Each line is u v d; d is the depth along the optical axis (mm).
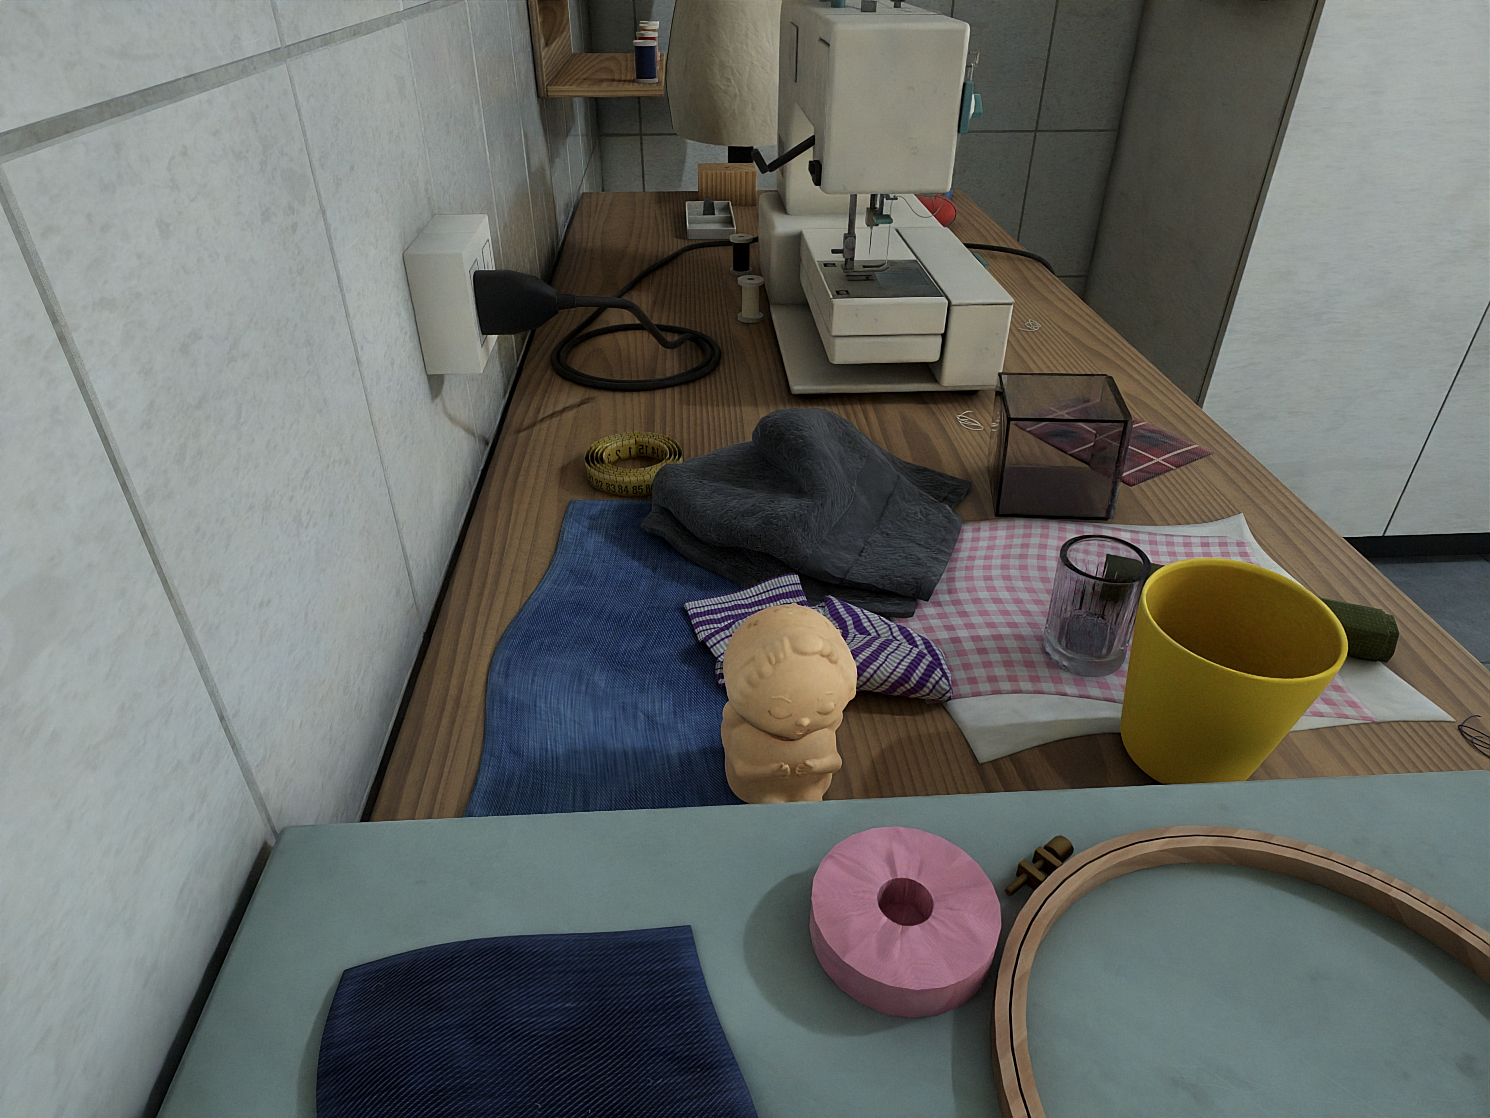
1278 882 323
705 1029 277
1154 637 407
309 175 406
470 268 557
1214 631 459
